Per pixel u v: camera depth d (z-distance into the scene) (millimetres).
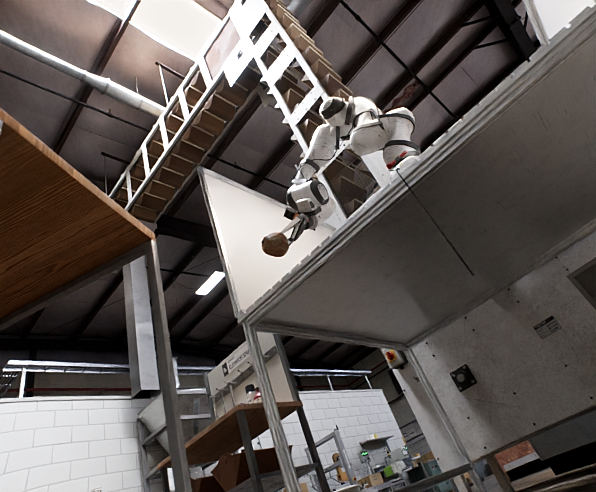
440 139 1146
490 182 1365
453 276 1863
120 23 6981
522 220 1661
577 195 1658
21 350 12493
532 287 2180
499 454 4067
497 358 2213
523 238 1800
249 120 9556
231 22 5830
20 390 5021
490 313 2300
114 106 8056
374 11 8582
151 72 7780
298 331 1704
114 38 7003
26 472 4512
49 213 948
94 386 13299
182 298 14422
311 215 1576
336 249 1311
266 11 5097
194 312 15454
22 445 4628
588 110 1240
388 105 10853
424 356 2509
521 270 2068
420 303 1983
